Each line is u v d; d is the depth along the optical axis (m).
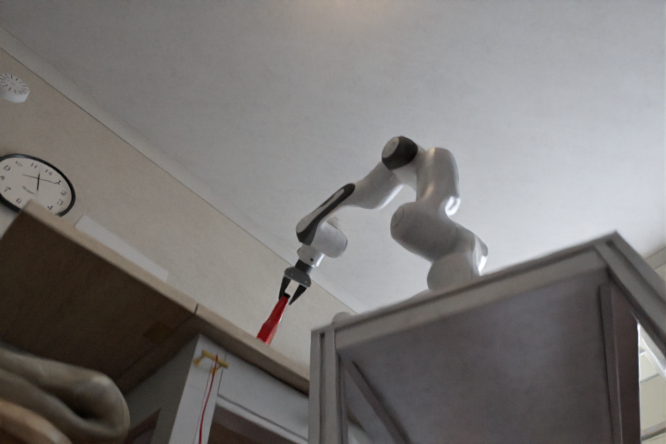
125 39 2.030
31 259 0.773
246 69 2.131
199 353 0.864
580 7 2.014
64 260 0.776
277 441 0.915
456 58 2.133
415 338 0.628
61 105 2.060
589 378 0.765
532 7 2.008
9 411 0.595
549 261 0.603
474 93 2.237
